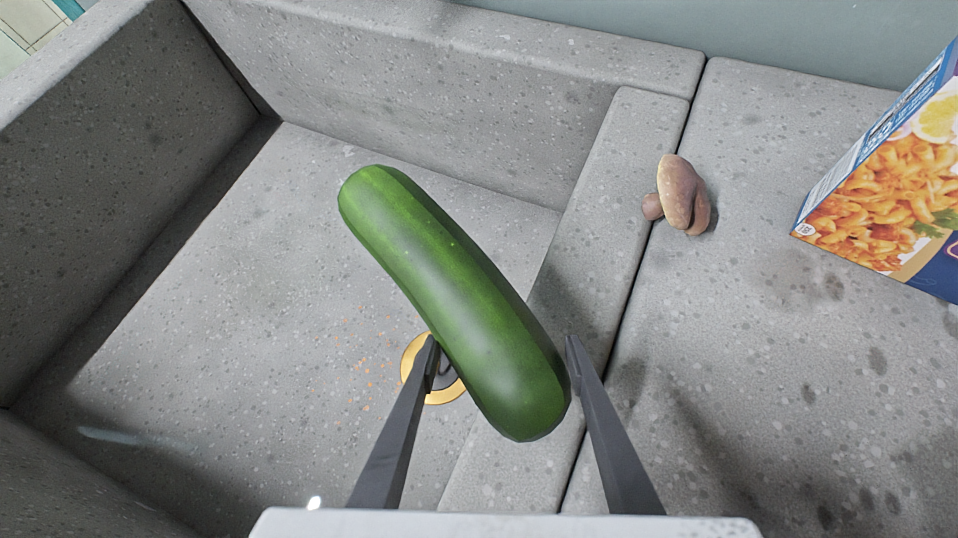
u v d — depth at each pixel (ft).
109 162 1.730
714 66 1.233
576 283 0.967
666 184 0.886
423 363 0.609
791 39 1.158
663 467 0.789
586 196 1.069
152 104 1.805
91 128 1.638
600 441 0.470
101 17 1.628
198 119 2.006
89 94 1.598
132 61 1.688
